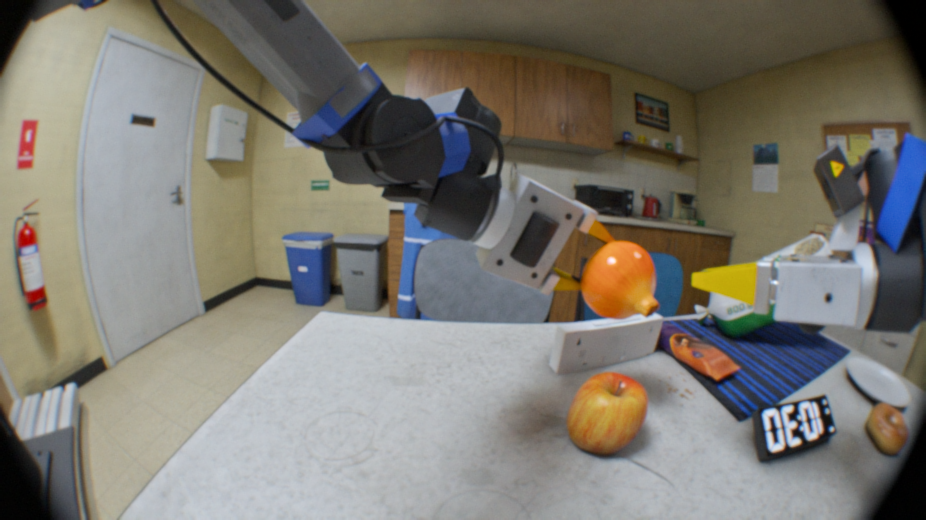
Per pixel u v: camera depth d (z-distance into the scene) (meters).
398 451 0.204
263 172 2.306
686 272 1.919
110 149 0.696
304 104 0.132
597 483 0.161
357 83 0.134
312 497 0.137
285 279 2.510
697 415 0.211
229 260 2.067
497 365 0.358
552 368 0.344
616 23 1.480
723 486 0.108
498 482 0.174
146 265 1.112
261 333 1.616
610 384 0.216
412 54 1.851
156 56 0.808
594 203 2.281
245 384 0.247
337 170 0.179
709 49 1.308
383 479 0.170
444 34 2.035
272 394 0.245
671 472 0.149
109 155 0.699
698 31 1.166
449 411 0.265
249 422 0.194
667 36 1.404
